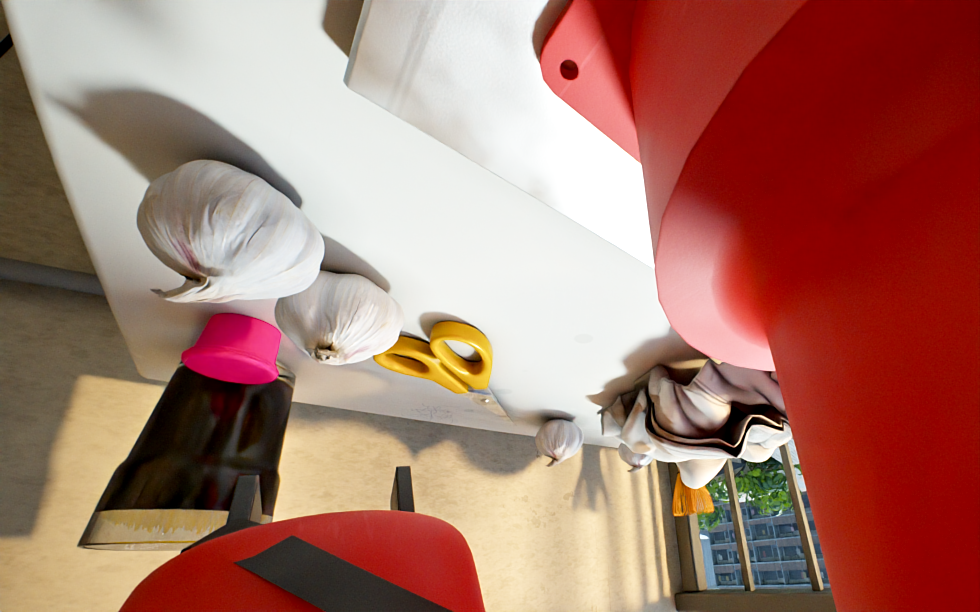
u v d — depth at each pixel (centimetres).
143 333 21.2
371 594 7.5
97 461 27.9
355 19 10.0
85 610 25.0
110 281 17.3
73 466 26.9
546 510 54.6
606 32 9.5
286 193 14.4
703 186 6.0
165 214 11.3
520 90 11.0
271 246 12.8
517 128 12.0
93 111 10.9
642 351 29.5
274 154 13.0
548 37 9.6
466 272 19.6
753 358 12.0
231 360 19.7
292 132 12.4
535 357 28.7
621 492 65.7
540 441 40.1
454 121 11.6
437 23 9.3
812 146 5.4
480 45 9.9
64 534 25.5
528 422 42.3
